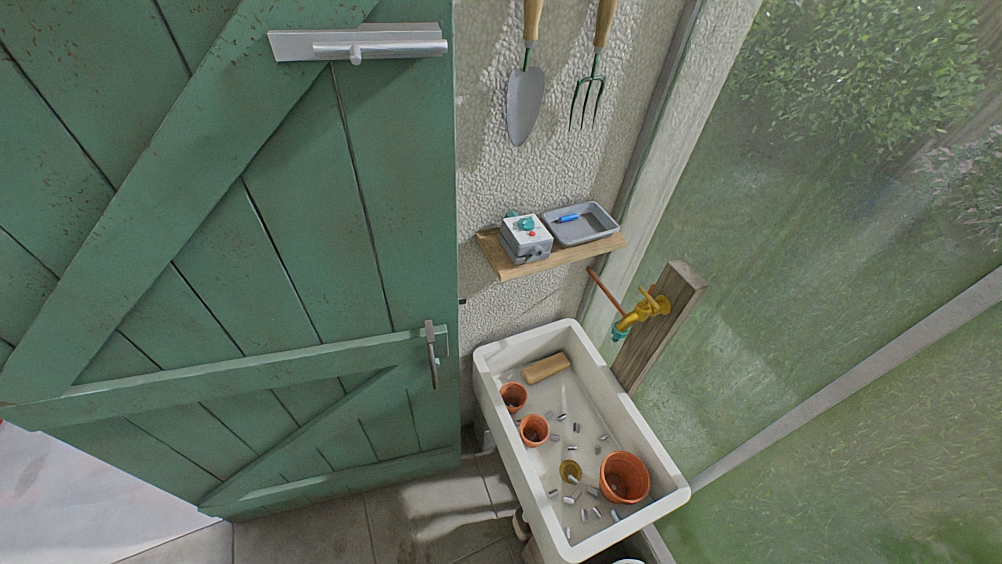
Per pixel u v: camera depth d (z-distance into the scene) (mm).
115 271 539
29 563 1331
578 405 1306
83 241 519
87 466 1540
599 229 945
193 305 643
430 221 635
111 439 862
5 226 482
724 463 923
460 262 974
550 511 941
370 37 404
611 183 990
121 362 698
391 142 522
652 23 723
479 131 738
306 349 786
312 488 1304
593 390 1287
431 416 1171
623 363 1140
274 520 1454
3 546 1358
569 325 1319
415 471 1492
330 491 1428
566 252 890
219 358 753
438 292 767
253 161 497
